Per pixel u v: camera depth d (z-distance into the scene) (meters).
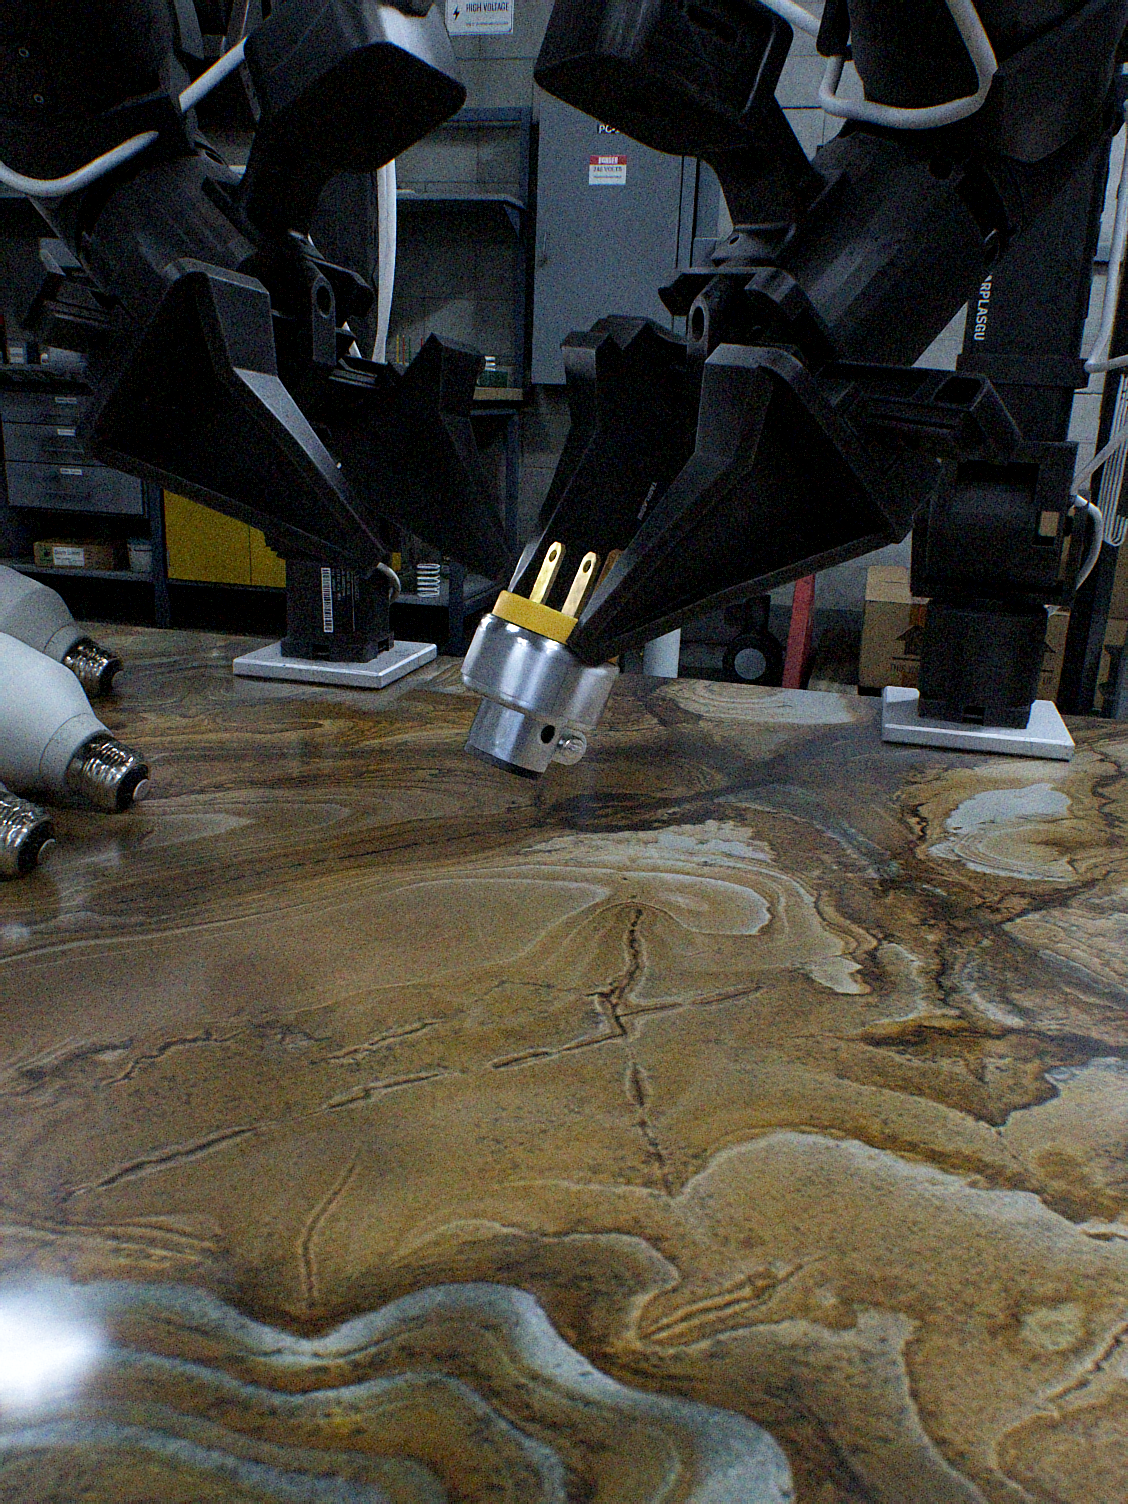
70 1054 0.319
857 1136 0.297
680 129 0.301
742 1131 0.297
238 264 0.344
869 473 0.290
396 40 0.326
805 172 0.319
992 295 0.576
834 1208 0.270
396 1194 0.269
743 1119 0.302
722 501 0.309
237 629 4.618
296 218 0.376
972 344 0.585
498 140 4.515
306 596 0.719
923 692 0.659
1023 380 0.578
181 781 0.535
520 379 4.656
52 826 0.433
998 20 0.277
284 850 0.462
